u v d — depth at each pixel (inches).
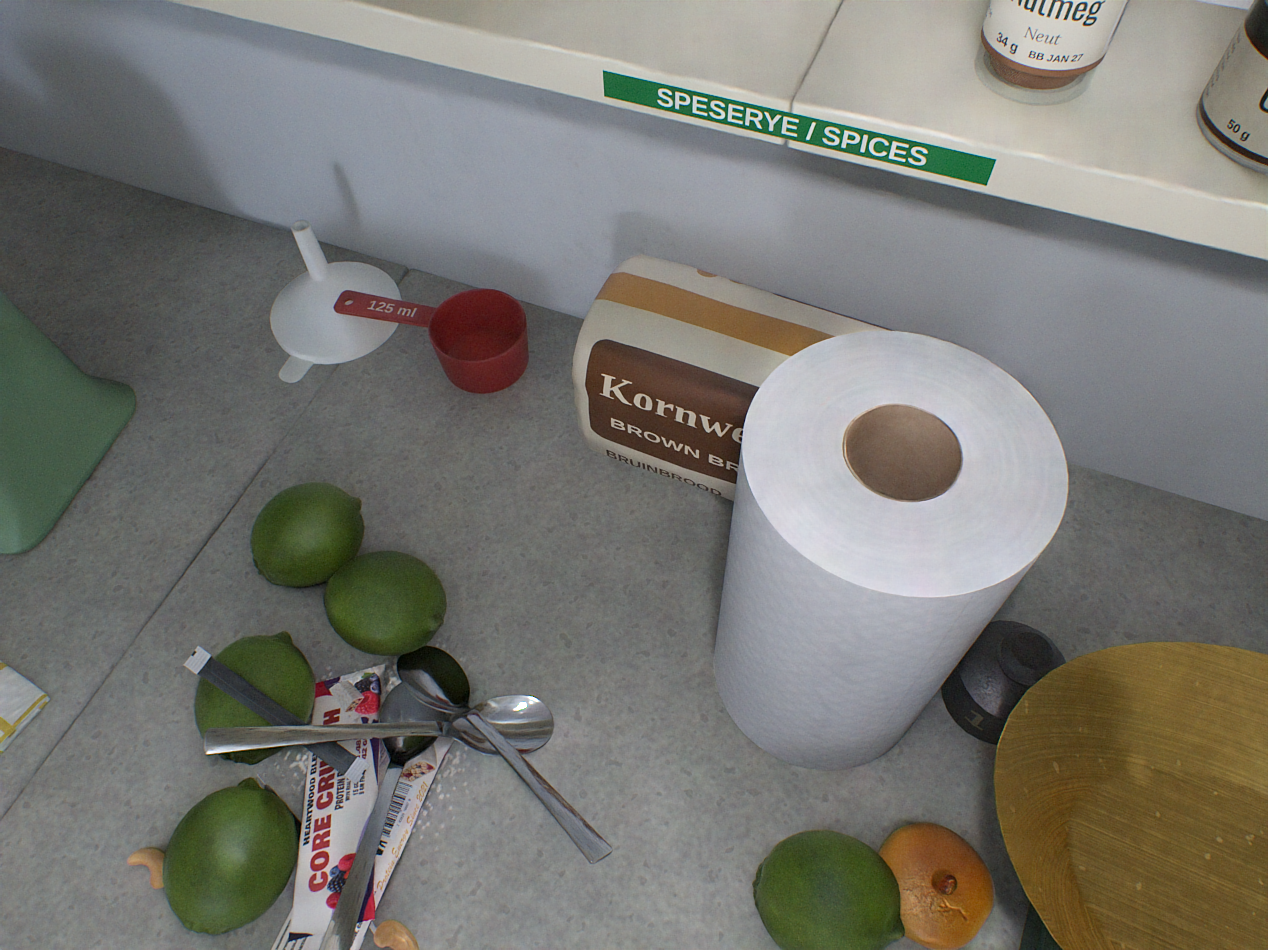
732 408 20.58
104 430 24.97
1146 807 14.82
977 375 14.70
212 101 26.58
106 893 19.28
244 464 25.10
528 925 18.74
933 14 14.72
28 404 22.74
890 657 14.54
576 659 21.81
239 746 18.29
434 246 28.00
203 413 26.09
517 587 22.88
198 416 26.04
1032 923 17.68
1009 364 22.78
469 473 24.75
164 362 27.16
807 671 15.91
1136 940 13.79
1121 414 22.66
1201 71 13.75
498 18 14.98
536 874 19.26
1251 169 12.55
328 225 29.27
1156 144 12.88
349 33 15.92
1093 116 13.24
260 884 17.61
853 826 19.62
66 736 21.13
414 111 23.75
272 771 20.57
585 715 21.07
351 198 27.69
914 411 14.43
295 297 26.78
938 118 13.31
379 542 23.67
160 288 28.81
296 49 23.61
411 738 20.40
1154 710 14.71
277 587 23.05
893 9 14.83
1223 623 21.89
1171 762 15.13
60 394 23.59
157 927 18.90
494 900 19.01
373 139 25.21
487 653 21.95
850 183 20.32
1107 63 13.91
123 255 29.66
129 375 26.92
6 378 22.03
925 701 17.71
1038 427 14.12
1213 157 12.70
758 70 14.04
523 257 26.77
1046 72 12.83
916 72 13.91
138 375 26.91
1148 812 14.77
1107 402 22.53
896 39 14.38
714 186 21.89
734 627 17.57
